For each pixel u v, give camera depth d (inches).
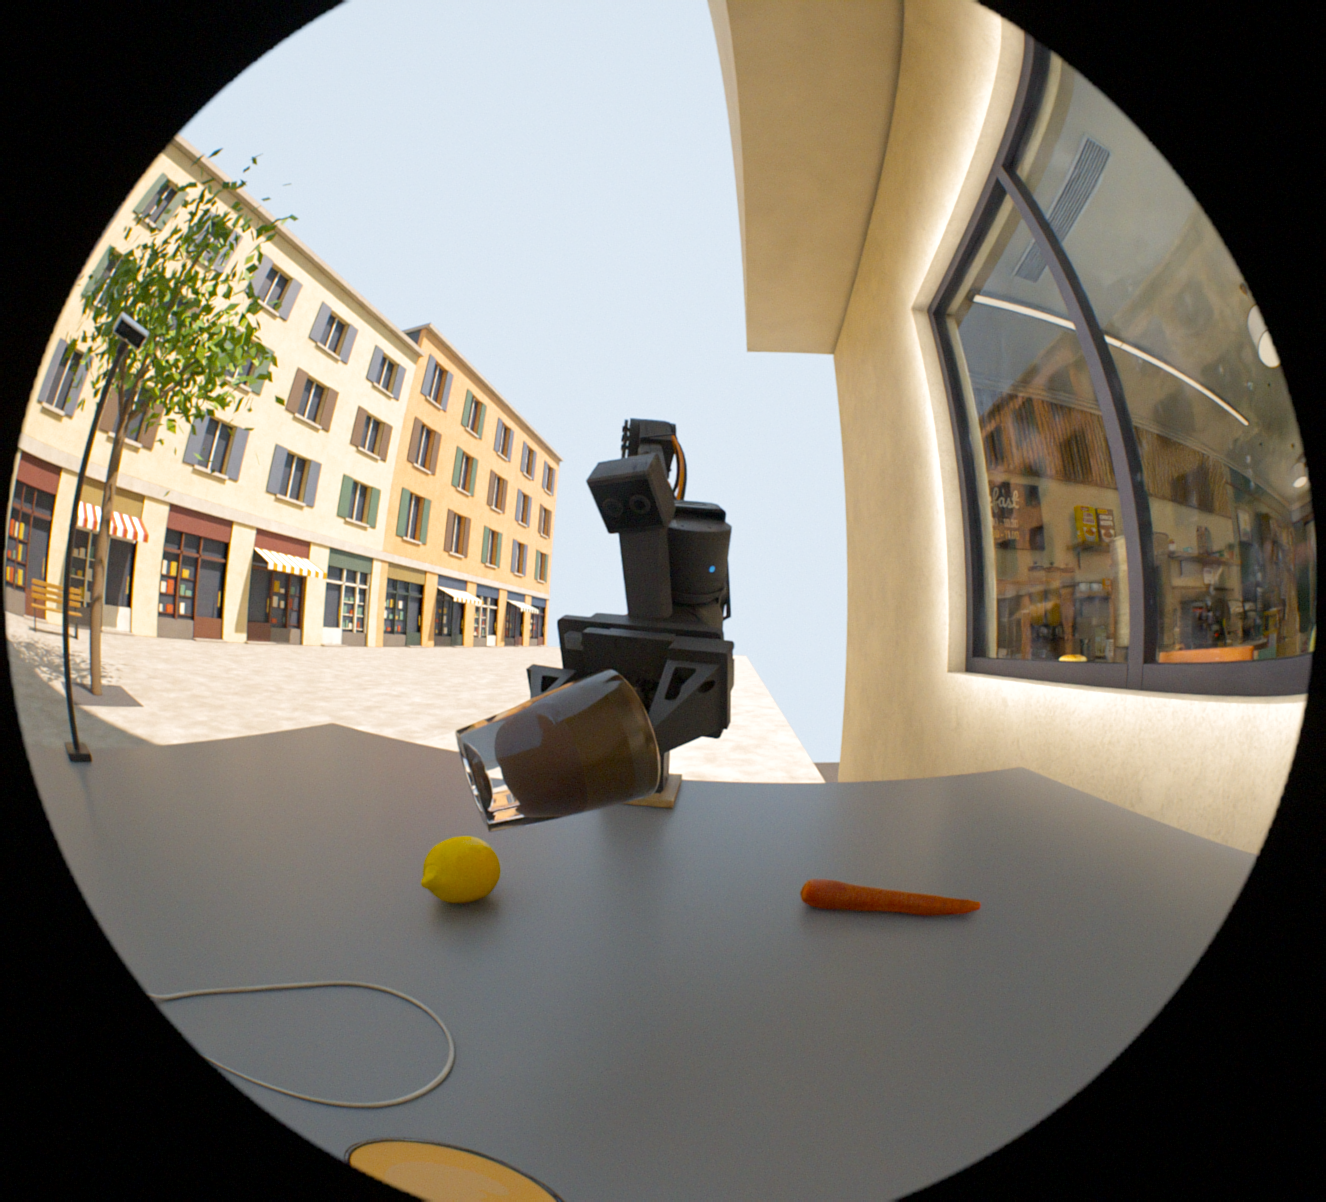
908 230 55.14
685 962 11.35
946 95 26.37
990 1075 3.78
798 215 75.57
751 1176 2.86
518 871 16.63
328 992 6.61
